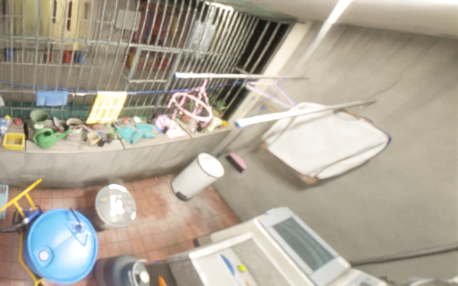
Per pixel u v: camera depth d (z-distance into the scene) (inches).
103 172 62.13
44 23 139.53
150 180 64.86
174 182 57.38
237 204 35.63
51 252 25.97
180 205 47.67
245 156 39.01
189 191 47.55
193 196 49.20
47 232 30.55
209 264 16.09
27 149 55.65
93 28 138.01
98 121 54.39
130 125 63.09
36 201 64.14
